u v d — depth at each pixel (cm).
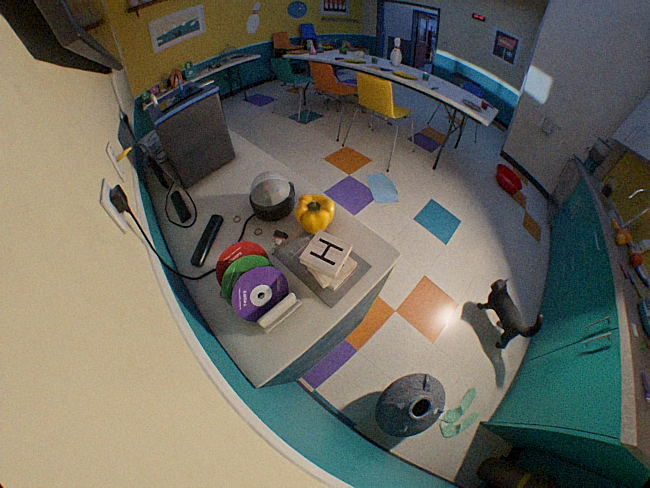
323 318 45.6
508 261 133.2
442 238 146.2
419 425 65.7
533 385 52.1
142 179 67.1
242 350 41.4
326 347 69.2
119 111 53.0
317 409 69.0
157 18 100.1
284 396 50.7
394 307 121.5
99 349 7.5
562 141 112.0
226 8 160.2
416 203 163.8
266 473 11.3
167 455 5.4
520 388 61.7
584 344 31.8
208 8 141.1
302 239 55.9
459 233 148.3
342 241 46.5
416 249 141.9
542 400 37.1
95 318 9.1
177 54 177.8
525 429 33.8
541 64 76.2
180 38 157.1
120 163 36.7
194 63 213.2
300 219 53.3
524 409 44.4
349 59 178.5
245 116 251.7
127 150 34.8
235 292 38.6
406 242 144.9
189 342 26.5
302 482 12.8
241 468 9.9
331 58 184.0
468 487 38.5
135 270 24.4
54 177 7.5
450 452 62.5
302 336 43.5
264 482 9.5
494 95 255.4
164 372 14.9
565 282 76.4
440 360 101.6
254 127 231.6
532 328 72.9
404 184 175.0
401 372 100.5
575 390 22.6
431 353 104.7
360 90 148.8
